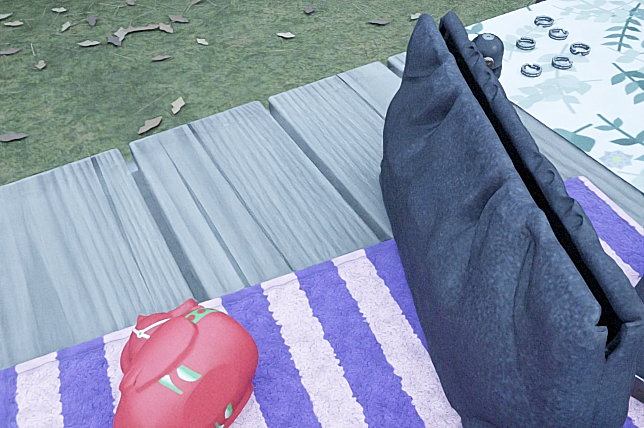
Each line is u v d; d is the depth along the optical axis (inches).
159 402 11.67
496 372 11.21
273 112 23.60
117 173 20.56
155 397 11.66
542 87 23.12
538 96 22.69
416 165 14.91
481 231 11.90
